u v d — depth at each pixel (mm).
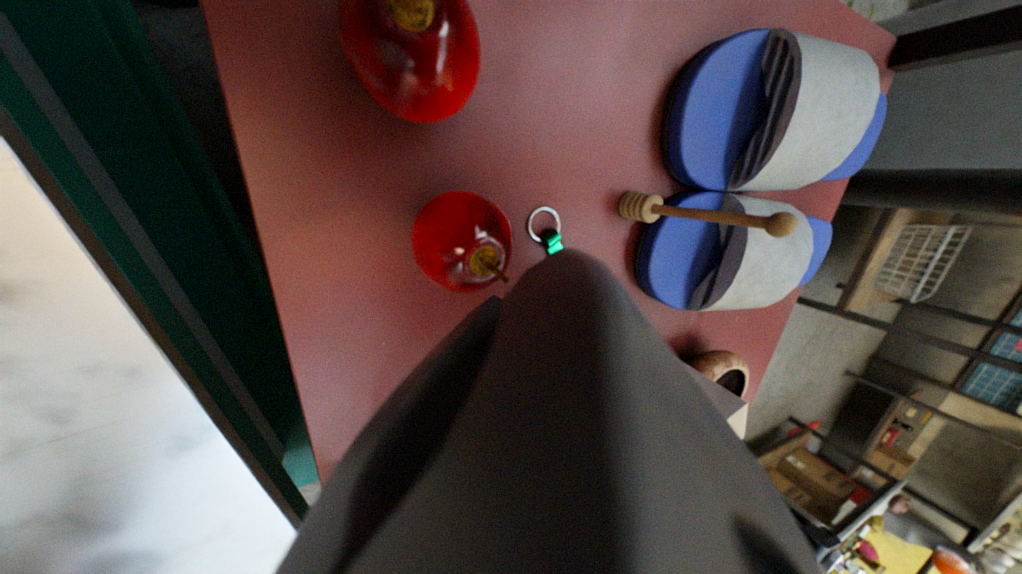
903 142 779
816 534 351
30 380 204
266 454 321
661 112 216
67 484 233
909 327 2322
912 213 1175
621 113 203
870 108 213
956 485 2188
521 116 177
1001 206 309
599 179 214
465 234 130
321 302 169
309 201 150
